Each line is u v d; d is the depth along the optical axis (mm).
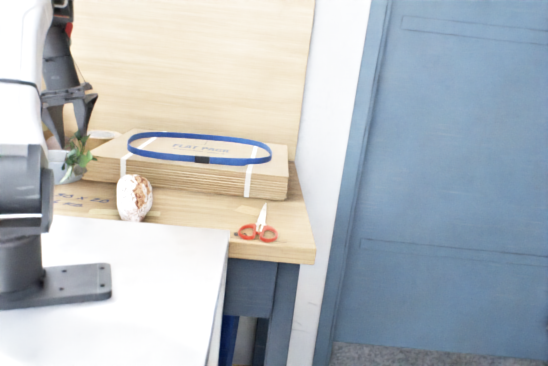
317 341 1511
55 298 459
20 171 439
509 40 1251
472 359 1568
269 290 770
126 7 1187
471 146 1342
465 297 1496
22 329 420
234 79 1243
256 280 764
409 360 1567
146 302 482
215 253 610
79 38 1210
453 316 1517
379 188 1380
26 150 467
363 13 1206
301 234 785
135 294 495
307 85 1261
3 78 460
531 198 1393
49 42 756
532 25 1242
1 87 458
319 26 1215
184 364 397
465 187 1381
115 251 587
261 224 810
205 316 468
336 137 1306
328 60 1242
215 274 555
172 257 587
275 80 1245
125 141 1086
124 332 431
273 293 772
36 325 428
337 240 1401
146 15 1193
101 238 620
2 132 447
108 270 520
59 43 766
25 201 442
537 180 1375
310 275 1441
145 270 548
